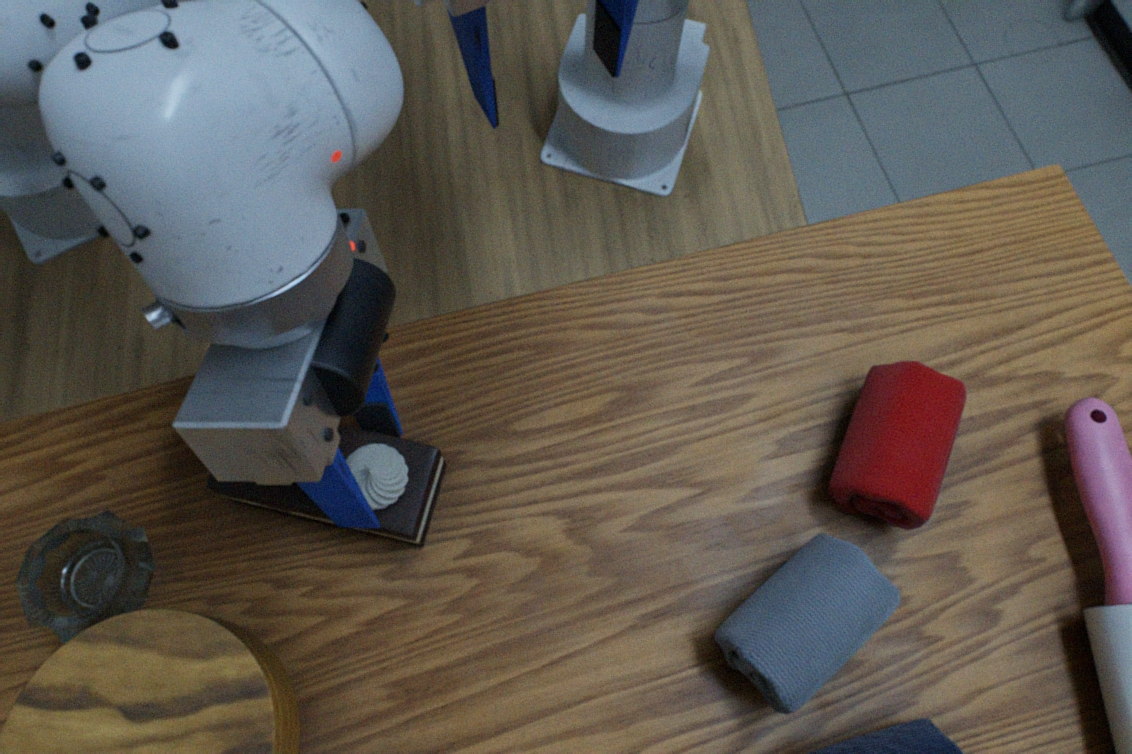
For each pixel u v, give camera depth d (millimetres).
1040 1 1803
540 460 493
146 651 387
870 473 440
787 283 537
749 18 829
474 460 492
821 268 542
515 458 493
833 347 521
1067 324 529
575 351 518
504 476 489
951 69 1735
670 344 521
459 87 794
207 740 373
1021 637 460
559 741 438
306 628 457
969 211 559
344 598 463
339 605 461
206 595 462
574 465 492
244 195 267
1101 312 532
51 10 274
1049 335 526
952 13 1789
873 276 540
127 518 477
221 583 465
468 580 467
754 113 787
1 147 634
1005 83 1722
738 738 439
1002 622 462
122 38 248
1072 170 1647
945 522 482
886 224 554
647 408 505
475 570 469
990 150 1662
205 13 262
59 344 693
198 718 377
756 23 1773
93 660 385
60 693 380
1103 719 445
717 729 441
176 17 257
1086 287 539
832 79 1721
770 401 508
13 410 672
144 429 497
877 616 414
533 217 743
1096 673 453
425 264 724
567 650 454
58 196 671
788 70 1729
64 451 491
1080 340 525
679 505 484
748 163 766
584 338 522
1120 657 422
